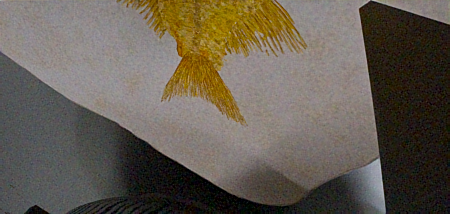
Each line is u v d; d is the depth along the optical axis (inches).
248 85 5.17
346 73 4.58
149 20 5.05
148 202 7.60
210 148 6.18
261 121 5.48
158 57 5.39
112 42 5.50
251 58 4.90
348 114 4.92
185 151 6.42
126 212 7.30
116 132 7.57
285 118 5.30
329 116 5.04
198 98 5.60
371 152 5.17
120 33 5.35
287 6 4.31
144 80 5.75
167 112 6.00
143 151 7.65
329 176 5.70
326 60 4.56
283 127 5.42
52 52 6.06
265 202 6.56
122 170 8.31
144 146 7.54
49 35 5.84
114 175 8.55
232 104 5.47
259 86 5.12
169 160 7.55
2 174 10.58
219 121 5.75
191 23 4.85
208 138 6.06
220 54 5.01
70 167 9.00
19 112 8.33
